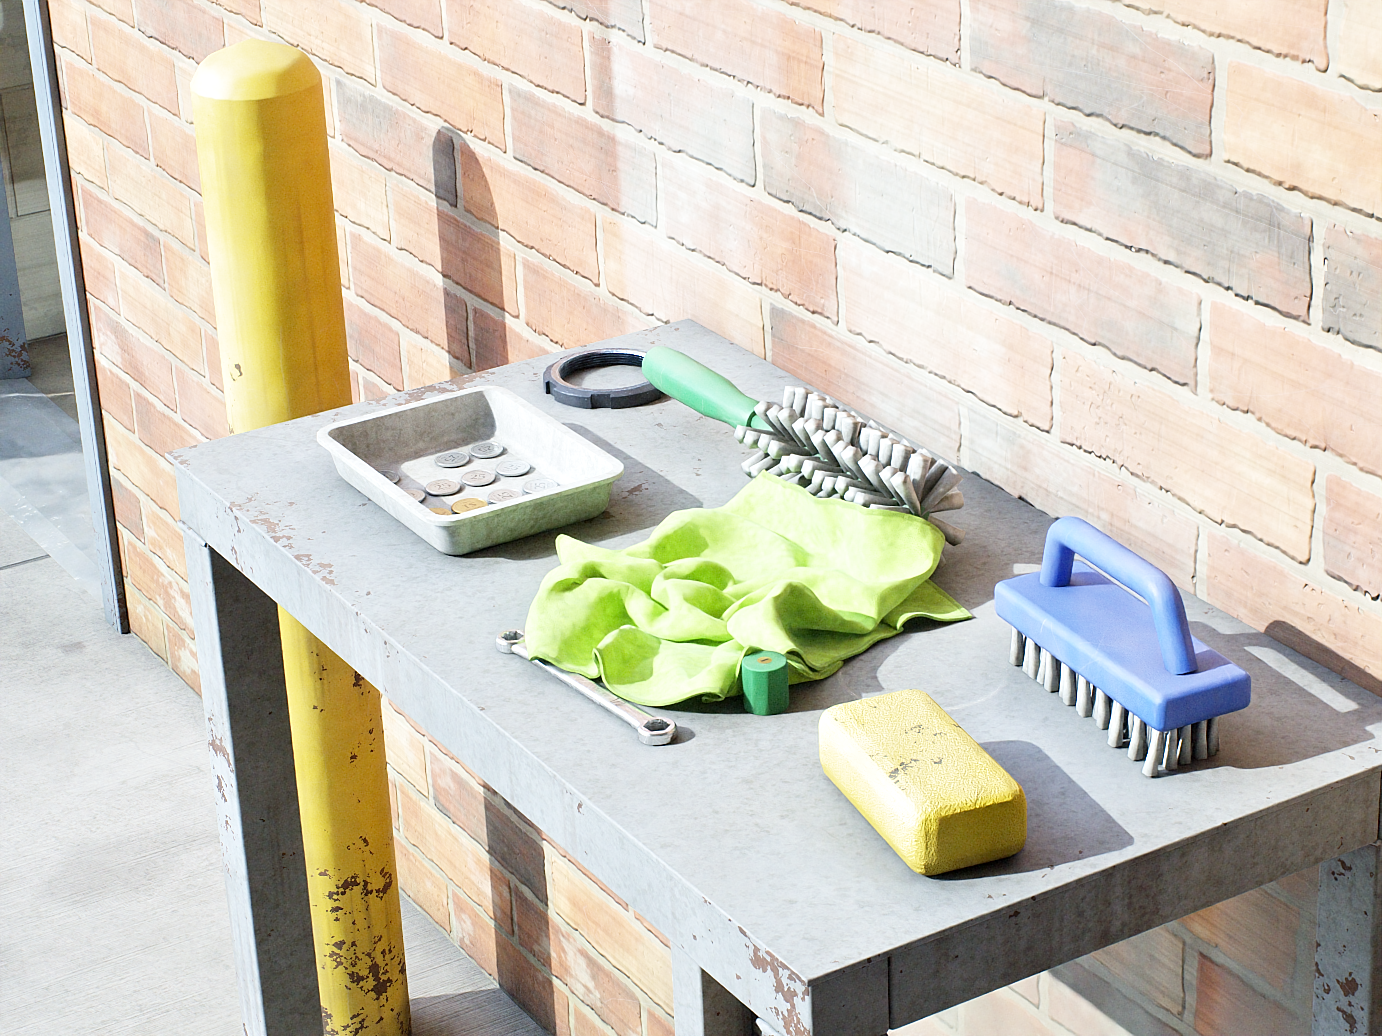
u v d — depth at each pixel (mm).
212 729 2337
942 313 2145
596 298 2592
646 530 2099
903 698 1769
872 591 1941
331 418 2303
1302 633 1890
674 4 2357
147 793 3566
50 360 4829
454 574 2049
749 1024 2679
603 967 2926
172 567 3735
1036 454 2089
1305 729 1809
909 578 1954
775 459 2108
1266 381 1860
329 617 2064
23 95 4760
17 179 4801
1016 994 2288
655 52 2401
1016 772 1777
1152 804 1738
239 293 2717
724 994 2652
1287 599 1895
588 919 2928
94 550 4165
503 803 3035
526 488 2158
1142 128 1902
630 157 2479
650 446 2230
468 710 1898
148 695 3788
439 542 2066
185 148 3340
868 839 1717
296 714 2885
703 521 2065
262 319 2721
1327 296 1792
